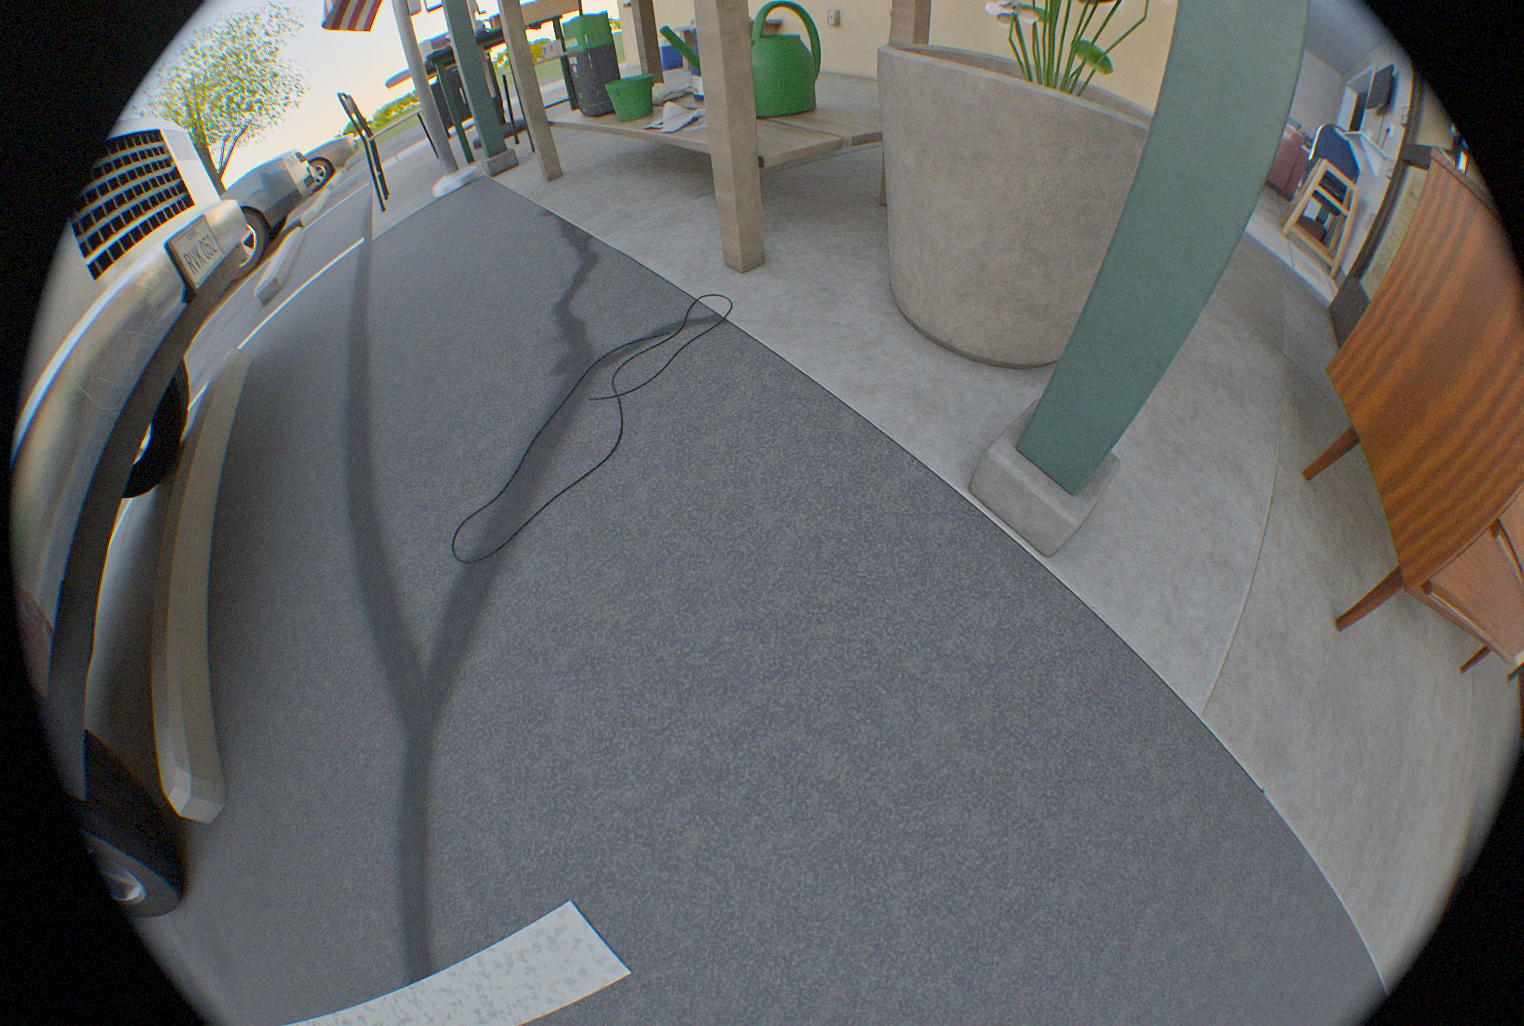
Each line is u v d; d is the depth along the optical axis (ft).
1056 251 1.563
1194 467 1.960
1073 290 1.741
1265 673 1.372
